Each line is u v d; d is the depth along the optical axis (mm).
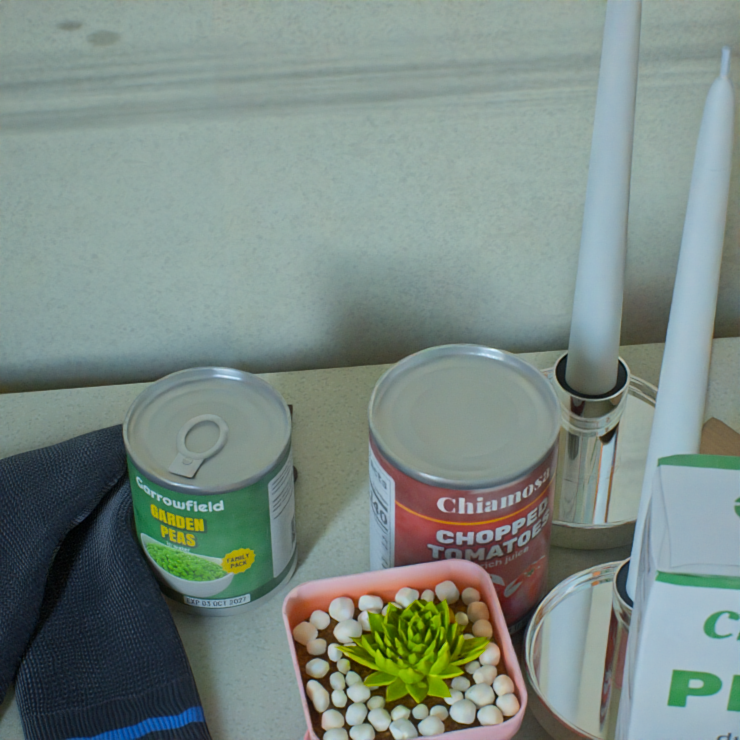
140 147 943
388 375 845
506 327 1046
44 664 870
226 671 878
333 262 1004
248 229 984
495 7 909
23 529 903
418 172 970
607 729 844
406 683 771
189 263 995
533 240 1007
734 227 1014
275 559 891
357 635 794
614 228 846
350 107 940
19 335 1016
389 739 760
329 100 936
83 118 928
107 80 915
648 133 967
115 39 900
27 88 913
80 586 899
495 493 811
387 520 843
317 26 907
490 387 844
